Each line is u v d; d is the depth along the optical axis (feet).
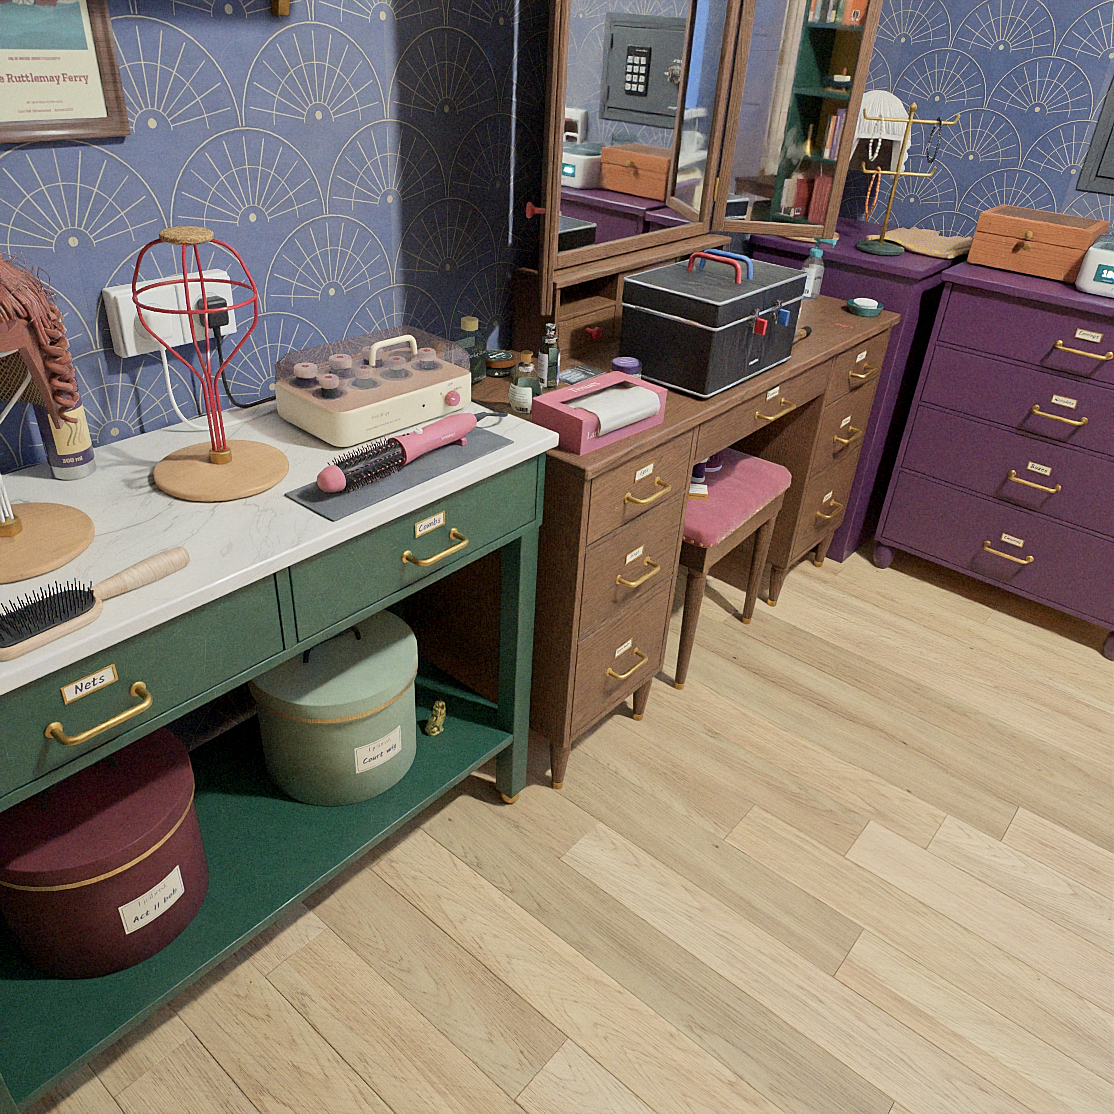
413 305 5.382
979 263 7.423
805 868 5.574
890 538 8.468
